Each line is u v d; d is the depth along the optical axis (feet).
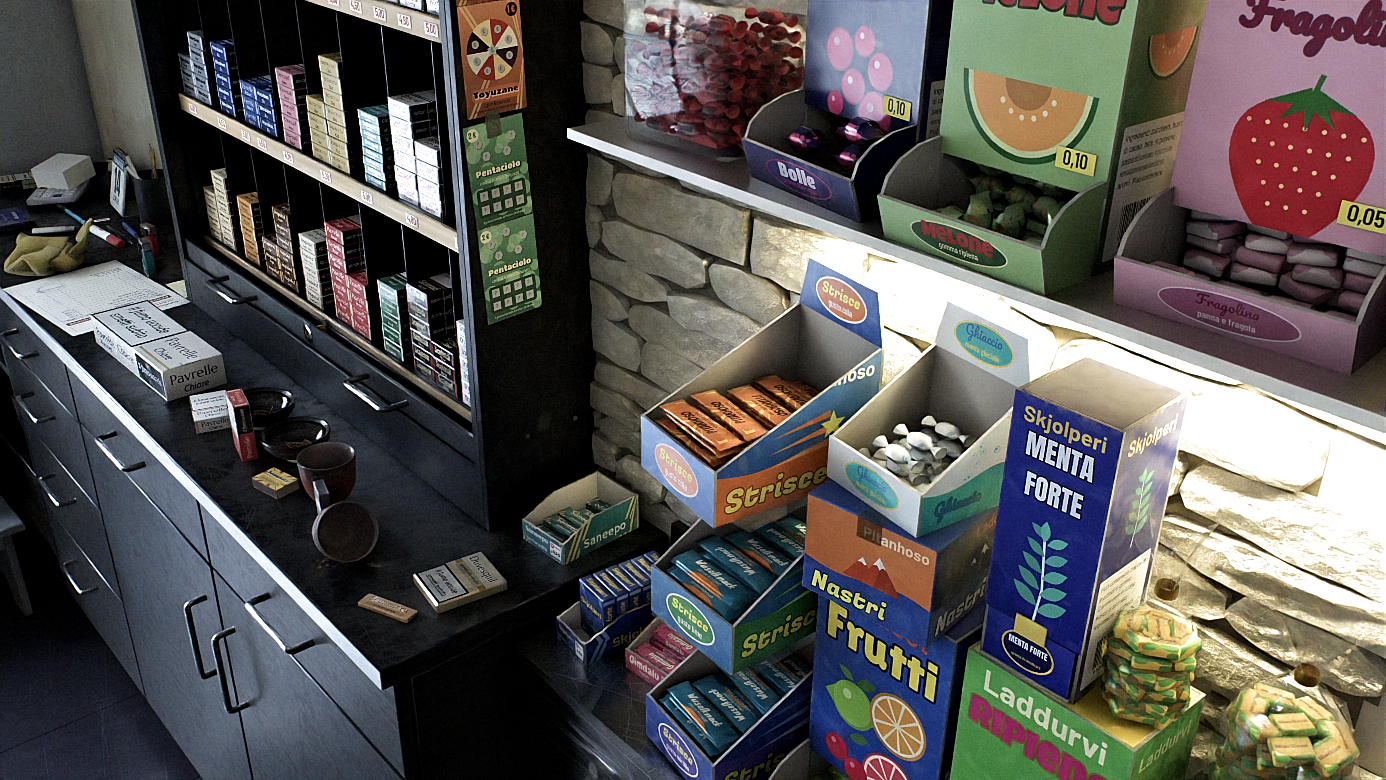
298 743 5.742
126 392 6.354
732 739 4.029
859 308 3.681
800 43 3.838
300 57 6.075
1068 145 2.689
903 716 3.662
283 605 5.289
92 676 8.863
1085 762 3.169
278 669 5.634
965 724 3.475
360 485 5.580
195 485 5.577
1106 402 2.942
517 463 5.215
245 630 5.864
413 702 4.632
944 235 2.784
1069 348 3.432
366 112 5.348
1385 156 2.315
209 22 6.496
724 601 3.816
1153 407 2.922
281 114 6.113
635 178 4.660
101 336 6.771
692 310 4.638
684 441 3.635
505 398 5.047
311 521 5.315
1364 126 2.324
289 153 5.988
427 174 5.096
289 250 6.444
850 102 3.211
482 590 4.825
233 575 5.742
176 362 6.287
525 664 4.764
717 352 4.631
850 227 3.019
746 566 3.935
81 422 7.222
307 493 5.515
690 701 4.176
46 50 9.337
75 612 9.513
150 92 6.841
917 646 3.525
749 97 3.432
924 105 3.019
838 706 3.886
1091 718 3.137
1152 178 2.758
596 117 4.751
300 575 4.968
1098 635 3.134
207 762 7.350
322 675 5.163
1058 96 2.674
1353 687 3.085
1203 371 3.130
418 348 5.636
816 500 3.468
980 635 3.484
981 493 3.369
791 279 4.187
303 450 5.397
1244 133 2.482
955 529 3.324
